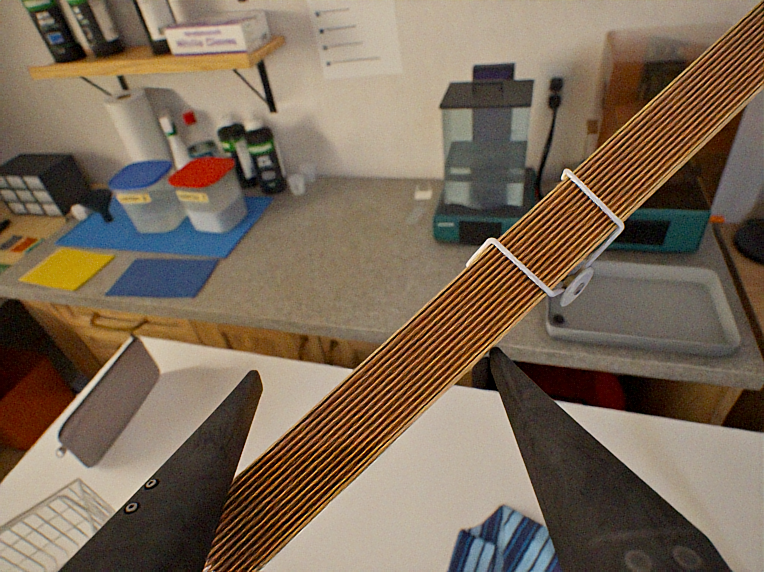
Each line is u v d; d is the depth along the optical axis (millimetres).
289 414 804
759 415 970
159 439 800
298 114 1352
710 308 863
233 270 1140
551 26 1045
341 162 1419
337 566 617
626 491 101
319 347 1088
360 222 1228
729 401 861
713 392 908
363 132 1335
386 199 1298
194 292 1090
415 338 160
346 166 1423
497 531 621
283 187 1401
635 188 174
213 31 1096
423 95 1221
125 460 777
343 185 1387
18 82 1544
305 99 1315
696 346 777
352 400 159
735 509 608
